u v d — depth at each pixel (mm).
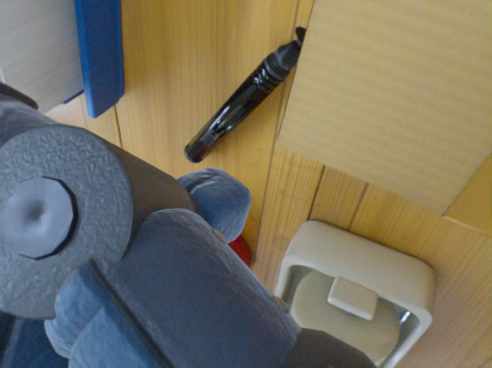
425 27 79
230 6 186
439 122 90
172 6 199
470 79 81
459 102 85
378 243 233
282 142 113
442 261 223
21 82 189
